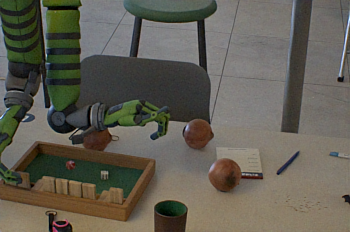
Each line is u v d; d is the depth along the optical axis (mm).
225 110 4247
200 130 2205
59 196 1936
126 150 2224
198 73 2575
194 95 2593
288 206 2012
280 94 4450
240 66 4764
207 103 2593
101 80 2613
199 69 2572
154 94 2607
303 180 2125
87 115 2035
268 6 5732
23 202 1965
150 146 2250
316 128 4113
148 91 2607
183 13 3168
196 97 2593
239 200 2027
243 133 2342
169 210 1848
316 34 5290
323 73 4733
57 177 2066
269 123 4139
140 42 5024
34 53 1955
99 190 2021
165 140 2284
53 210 1949
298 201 2034
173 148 2246
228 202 2017
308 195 2061
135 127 2344
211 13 3237
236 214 1971
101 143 2163
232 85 4525
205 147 2259
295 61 3445
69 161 2107
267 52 4975
